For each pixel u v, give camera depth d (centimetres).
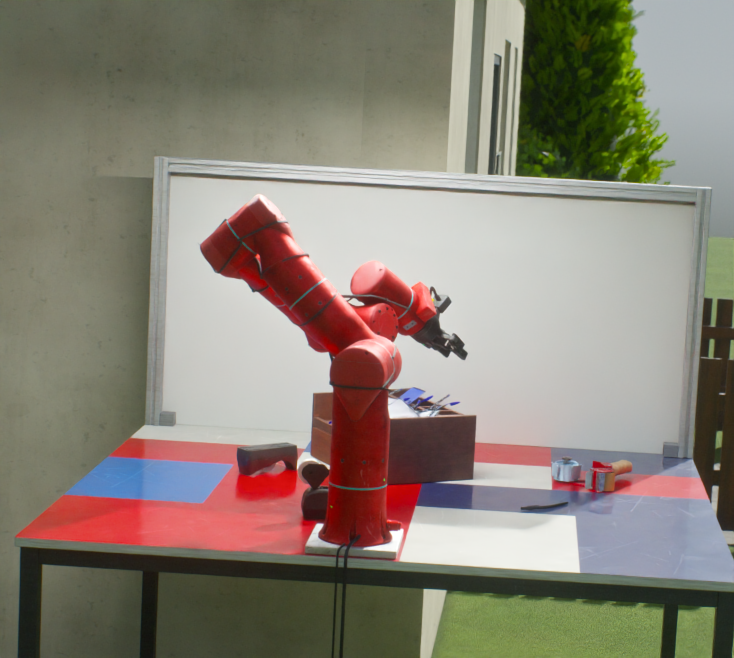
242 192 500.2
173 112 527.2
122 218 531.6
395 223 499.8
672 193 493.0
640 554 394.2
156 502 416.6
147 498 420.0
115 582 544.9
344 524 381.9
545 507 431.2
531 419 505.0
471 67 718.2
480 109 720.0
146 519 400.6
